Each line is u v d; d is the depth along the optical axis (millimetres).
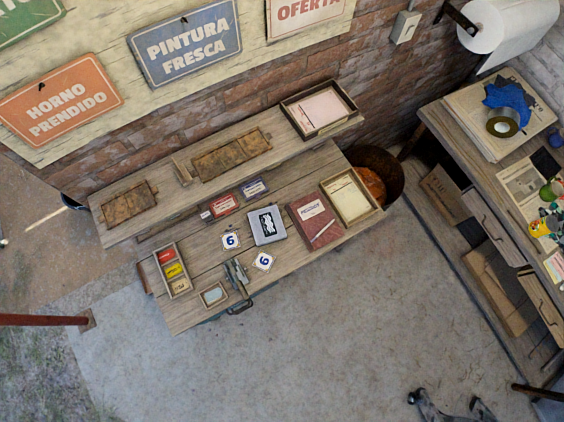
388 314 1861
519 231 1169
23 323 1253
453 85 1826
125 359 1745
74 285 1898
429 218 1922
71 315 1828
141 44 566
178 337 1802
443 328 1825
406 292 1909
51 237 2013
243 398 1683
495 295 1686
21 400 1603
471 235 1881
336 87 1060
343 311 1868
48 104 556
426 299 1892
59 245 1994
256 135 1009
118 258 1971
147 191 935
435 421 1374
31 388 1643
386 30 989
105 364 1728
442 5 997
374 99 1431
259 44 752
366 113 1520
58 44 482
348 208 1275
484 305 1721
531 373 1561
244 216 1270
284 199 1298
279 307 1876
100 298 1875
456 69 1612
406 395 1684
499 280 1703
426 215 1929
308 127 1016
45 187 2153
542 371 1554
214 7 579
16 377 1660
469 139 1326
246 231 1247
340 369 1745
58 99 560
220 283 1148
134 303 1869
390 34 1016
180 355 1764
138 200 924
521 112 1288
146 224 901
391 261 1981
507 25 884
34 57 473
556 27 1167
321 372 1740
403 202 2131
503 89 1344
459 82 1835
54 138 633
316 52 926
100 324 1815
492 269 1728
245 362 1758
